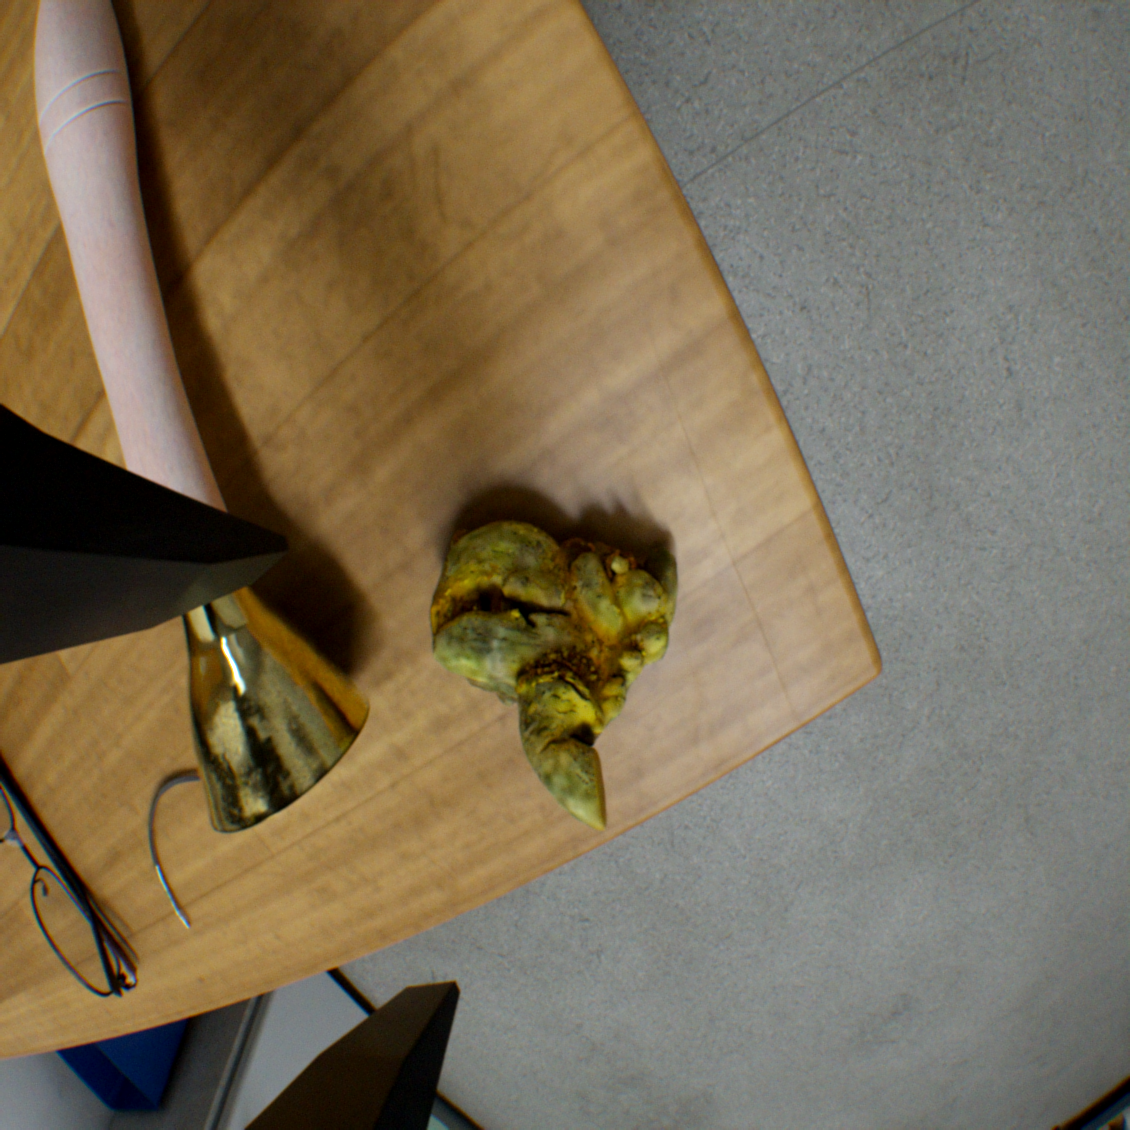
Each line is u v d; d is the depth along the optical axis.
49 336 0.145
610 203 0.135
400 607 0.166
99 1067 1.167
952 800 1.277
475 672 0.142
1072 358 0.978
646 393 0.147
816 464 1.064
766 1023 1.521
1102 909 1.422
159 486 0.064
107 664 0.178
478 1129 1.763
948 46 0.838
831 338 1.000
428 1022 0.074
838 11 0.839
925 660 1.171
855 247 0.953
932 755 1.239
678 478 0.153
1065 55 0.813
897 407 1.028
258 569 0.083
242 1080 1.091
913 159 0.902
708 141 0.917
